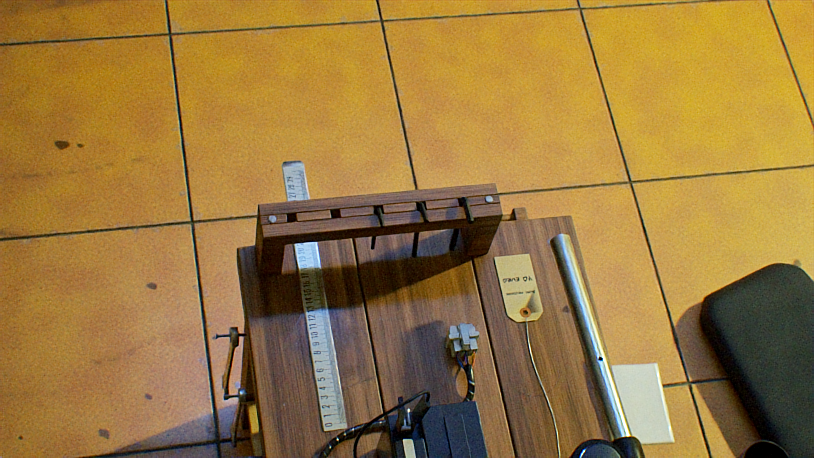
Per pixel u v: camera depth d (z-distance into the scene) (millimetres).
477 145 2079
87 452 1762
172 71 2065
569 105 2140
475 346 1407
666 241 2044
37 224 1909
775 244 2069
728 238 2062
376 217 1383
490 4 2215
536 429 1394
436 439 1262
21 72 2026
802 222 2096
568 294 1370
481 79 2140
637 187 2083
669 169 2108
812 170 2146
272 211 1369
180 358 1843
